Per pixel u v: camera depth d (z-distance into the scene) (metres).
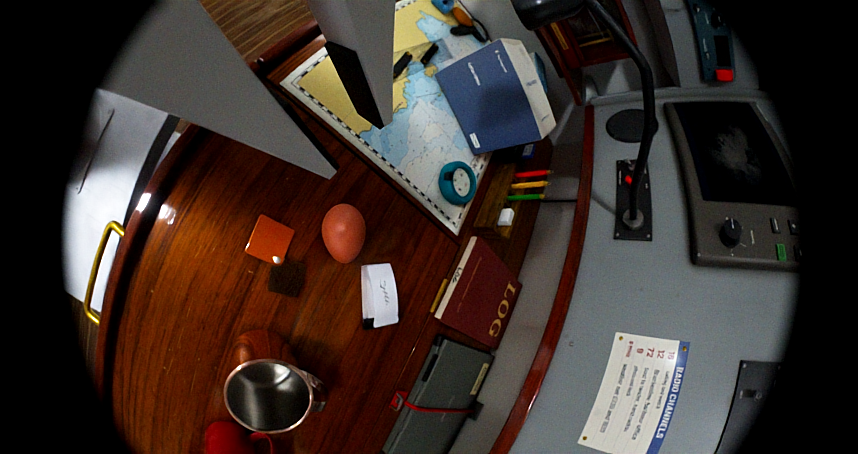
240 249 0.244
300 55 0.260
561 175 0.759
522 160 0.590
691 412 0.117
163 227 0.170
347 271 0.346
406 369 0.426
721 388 0.101
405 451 0.392
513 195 0.538
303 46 0.259
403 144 0.399
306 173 0.297
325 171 0.068
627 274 0.264
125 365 0.108
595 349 0.247
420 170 0.426
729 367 0.105
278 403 0.229
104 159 0.099
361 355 0.364
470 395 0.519
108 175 0.109
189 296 0.195
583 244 0.332
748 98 0.135
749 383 0.071
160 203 0.165
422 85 0.416
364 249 0.364
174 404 0.153
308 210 0.303
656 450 0.121
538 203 0.751
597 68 0.490
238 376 0.228
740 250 0.133
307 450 0.286
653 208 0.271
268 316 0.268
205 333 0.207
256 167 0.250
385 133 0.374
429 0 0.407
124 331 0.118
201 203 0.205
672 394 0.147
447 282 0.486
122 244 0.116
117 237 0.130
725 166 0.172
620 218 0.304
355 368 0.356
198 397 0.183
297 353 0.294
